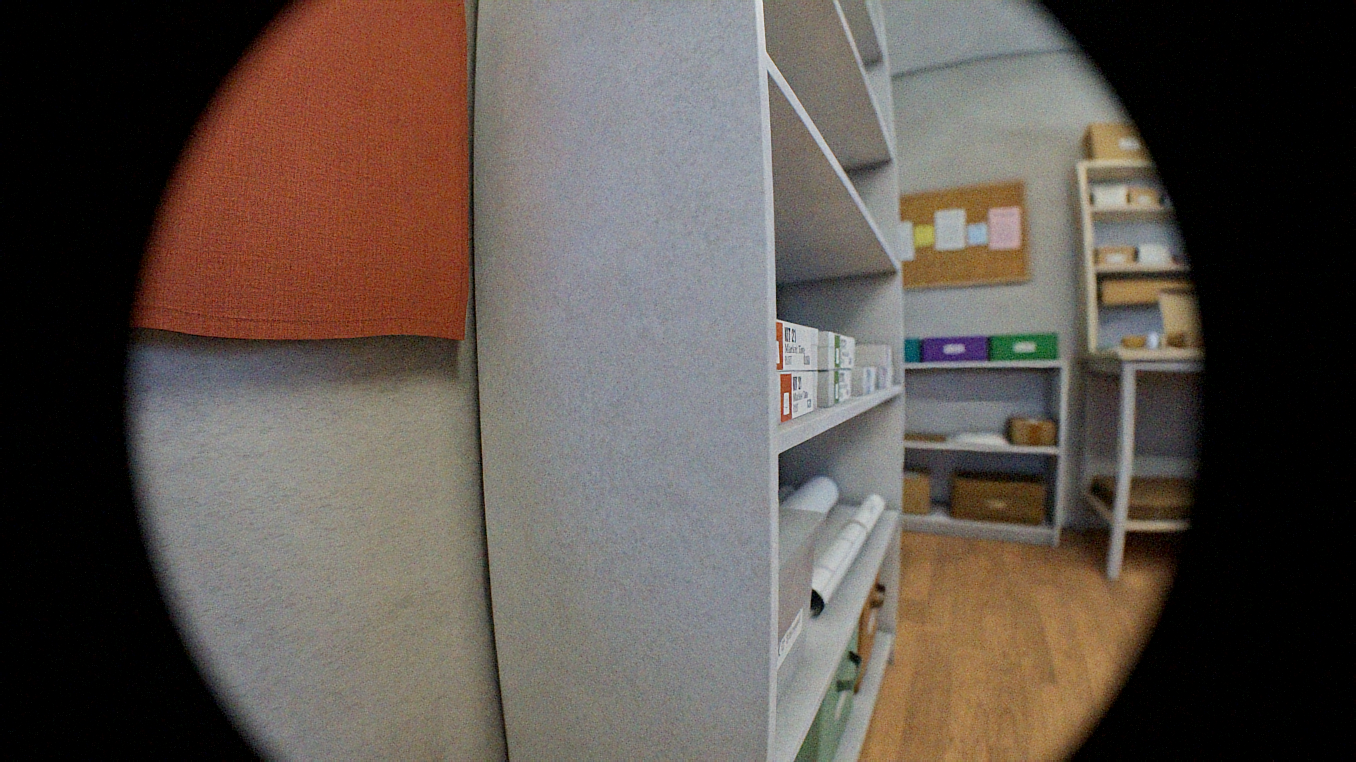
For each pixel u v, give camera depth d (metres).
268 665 0.377
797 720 0.501
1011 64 2.221
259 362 0.384
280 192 0.344
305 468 0.418
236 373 0.368
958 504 2.238
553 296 0.477
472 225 0.576
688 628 0.412
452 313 0.501
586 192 0.446
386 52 0.412
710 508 0.393
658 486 0.421
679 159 0.390
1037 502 2.162
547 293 0.482
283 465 0.402
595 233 0.443
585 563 0.475
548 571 0.506
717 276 0.378
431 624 0.528
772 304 0.363
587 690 0.487
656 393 0.416
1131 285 1.881
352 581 0.453
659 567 0.425
